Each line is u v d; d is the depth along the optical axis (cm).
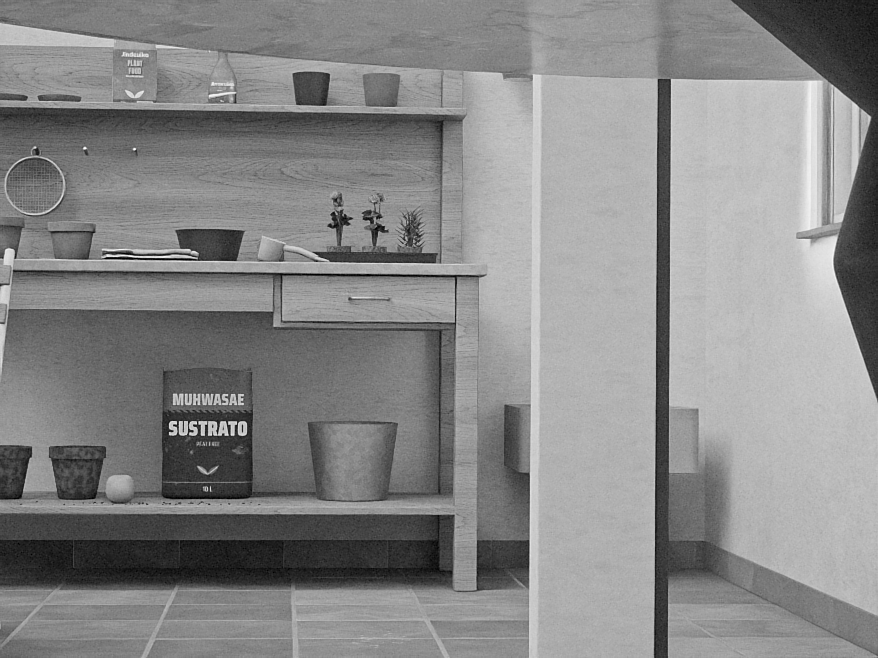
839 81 41.4
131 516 589.7
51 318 589.0
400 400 596.1
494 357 598.3
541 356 161.6
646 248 162.7
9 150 584.5
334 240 591.0
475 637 448.0
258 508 532.8
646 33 61.5
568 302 161.9
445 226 589.7
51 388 588.6
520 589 542.7
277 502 547.6
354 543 593.7
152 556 589.3
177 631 454.1
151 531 590.1
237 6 57.3
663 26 60.2
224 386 560.1
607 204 162.4
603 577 161.9
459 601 514.5
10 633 448.9
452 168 590.1
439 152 593.7
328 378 594.6
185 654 418.9
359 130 592.1
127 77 576.2
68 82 586.1
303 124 590.9
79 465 550.4
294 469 593.5
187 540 590.2
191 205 588.1
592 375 162.0
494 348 598.4
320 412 594.3
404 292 536.4
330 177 591.2
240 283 534.2
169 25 60.7
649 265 162.7
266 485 592.8
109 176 586.5
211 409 559.3
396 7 57.3
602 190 162.4
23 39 589.7
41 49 585.6
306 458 593.8
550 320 161.7
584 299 162.1
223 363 592.4
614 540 162.0
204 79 589.0
